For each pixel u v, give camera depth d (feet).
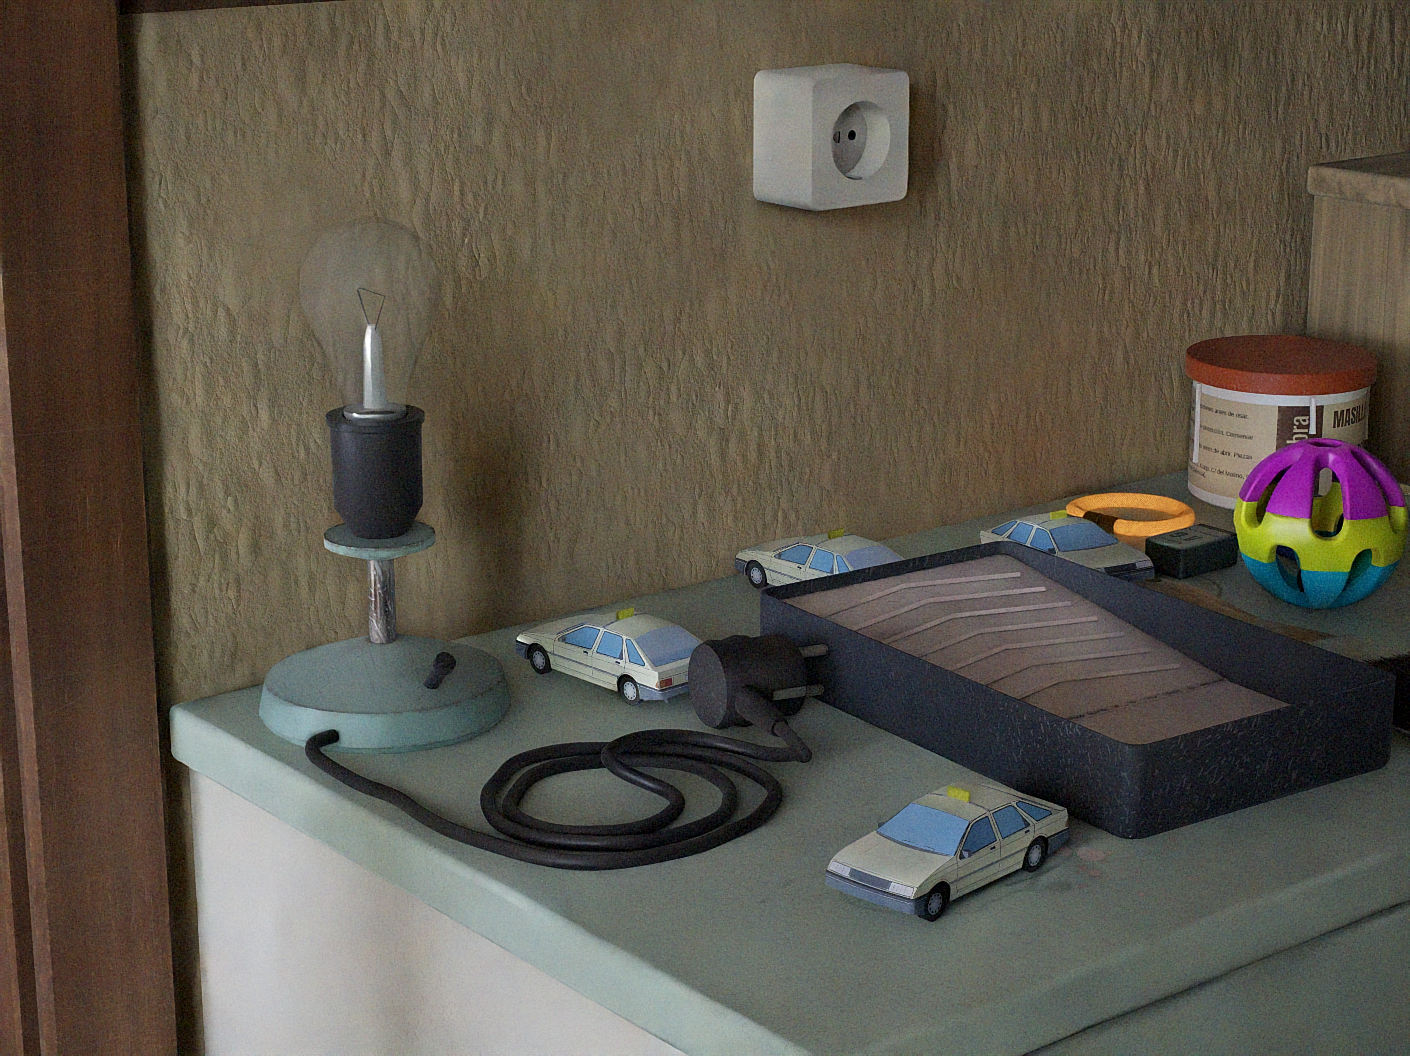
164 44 3.808
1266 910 3.303
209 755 3.895
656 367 4.477
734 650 3.830
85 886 3.963
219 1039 4.091
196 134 3.868
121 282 3.795
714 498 4.615
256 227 3.960
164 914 4.057
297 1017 3.877
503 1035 3.436
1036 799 3.428
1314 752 3.617
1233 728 3.516
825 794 3.631
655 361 4.473
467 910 3.402
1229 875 3.366
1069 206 5.000
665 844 3.452
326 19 3.959
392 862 3.530
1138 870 3.382
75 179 3.720
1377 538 4.289
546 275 4.300
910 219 4.760
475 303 4.227
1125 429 5.225
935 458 4.923
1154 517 4.945
